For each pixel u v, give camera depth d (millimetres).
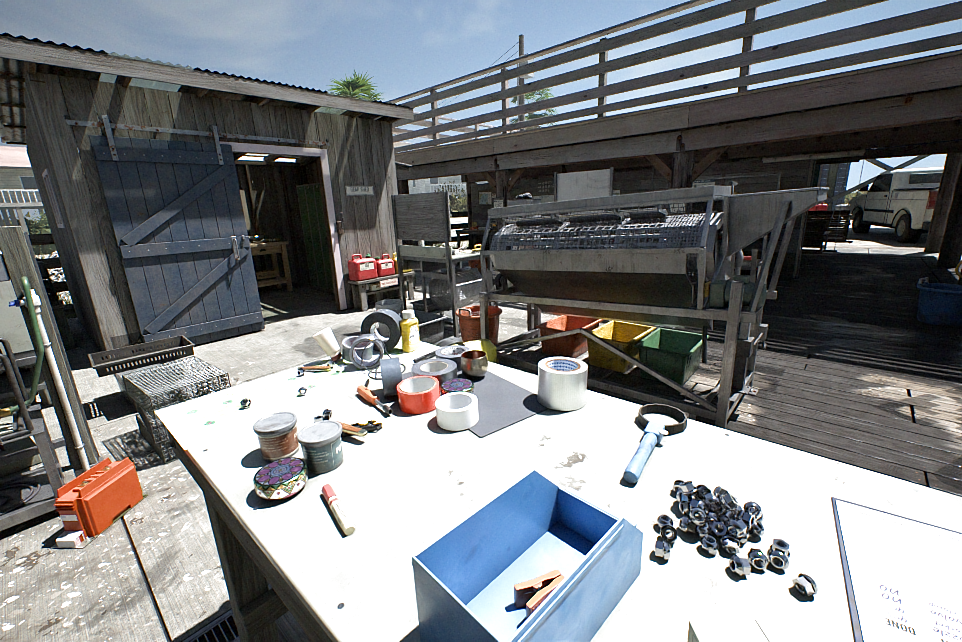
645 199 2552
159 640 1378
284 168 7632
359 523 683
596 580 470
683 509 663
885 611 501
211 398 1169
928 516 649
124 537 1830
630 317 3272
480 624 378
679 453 834
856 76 3984
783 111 4397
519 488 574
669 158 7545
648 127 5316
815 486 725
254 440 945
